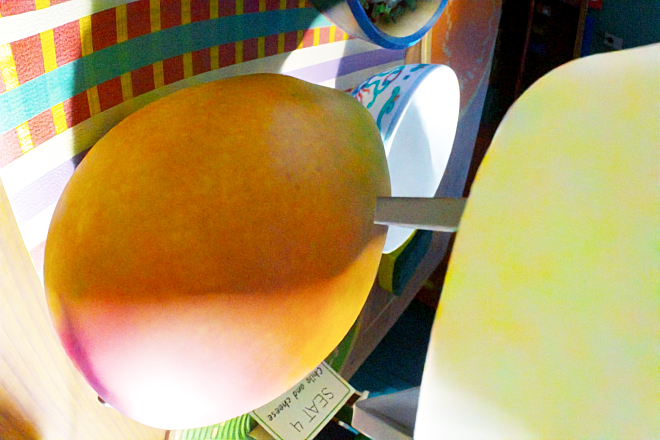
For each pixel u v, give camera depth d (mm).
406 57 336
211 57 170
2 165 105
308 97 129
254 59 193
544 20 2022
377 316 568
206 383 98
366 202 128
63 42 108
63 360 155
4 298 120
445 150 307
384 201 64
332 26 232
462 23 406
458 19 392
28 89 104
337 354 461
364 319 517
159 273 89
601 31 1831
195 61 163
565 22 1944
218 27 165
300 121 118
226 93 115
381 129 208
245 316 97
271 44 198
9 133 103
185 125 102
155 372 92
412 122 304
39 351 141
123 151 98
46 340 144
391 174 314
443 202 54
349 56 260
